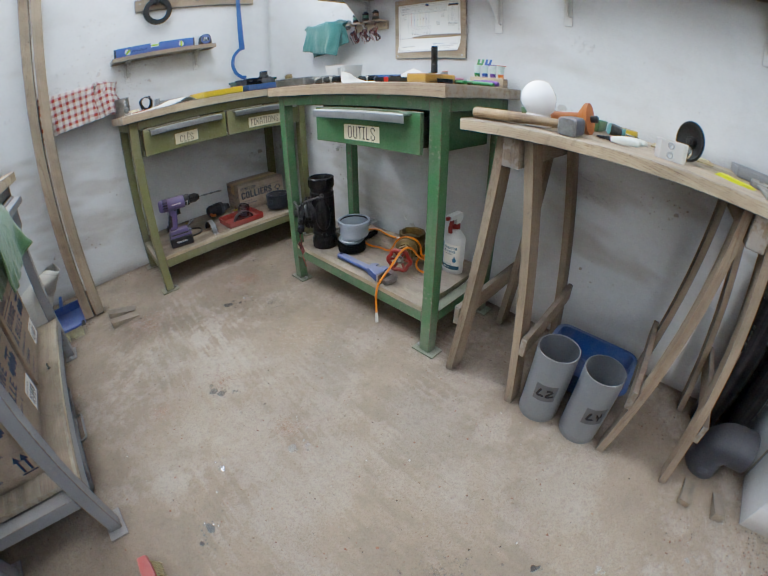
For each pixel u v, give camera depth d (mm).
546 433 946
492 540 687
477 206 1396
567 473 821
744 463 585
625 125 878
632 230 991
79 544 555
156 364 1183
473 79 1086
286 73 1884
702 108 679
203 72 1691
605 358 876
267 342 1318
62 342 1118
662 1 613
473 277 987
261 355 1256
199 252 1672
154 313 1460
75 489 523
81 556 529
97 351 1214
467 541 692
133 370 1145
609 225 1045
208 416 1004
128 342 1279
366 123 1028
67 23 1010
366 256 1503
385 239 1643
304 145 1893
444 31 1147
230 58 1766
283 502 783
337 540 702
